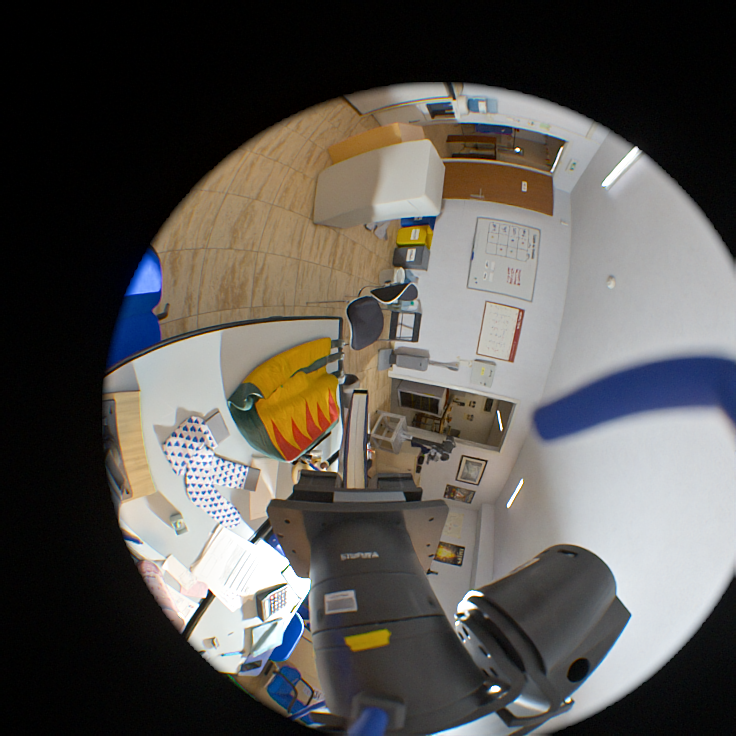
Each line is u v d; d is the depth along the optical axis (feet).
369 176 1.446
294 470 1.810
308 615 2.584
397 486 0.379
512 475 9.872
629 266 1.950
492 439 23.361
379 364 8.031
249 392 0.955
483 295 6.934
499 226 5.226
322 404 1.841
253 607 0.704
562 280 5.707
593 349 4.174
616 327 3.022
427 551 0.357
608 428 3.259
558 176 2.285
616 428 2.970
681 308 0.912
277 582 1.281
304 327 1.558
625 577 1.288
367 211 2.222
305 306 3.401
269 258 1.832
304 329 1.569
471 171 3.390
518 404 8.556
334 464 2.718
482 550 8.462
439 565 8.283
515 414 8.791
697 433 0.870
